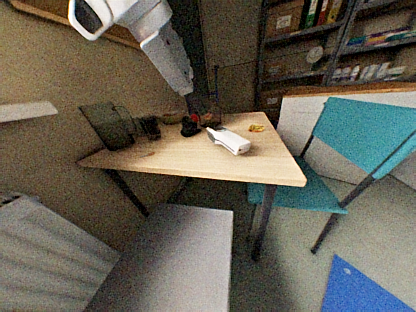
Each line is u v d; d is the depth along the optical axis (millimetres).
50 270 318
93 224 498
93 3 121
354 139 401
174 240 402
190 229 428
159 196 890
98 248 424
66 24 401
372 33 1363
